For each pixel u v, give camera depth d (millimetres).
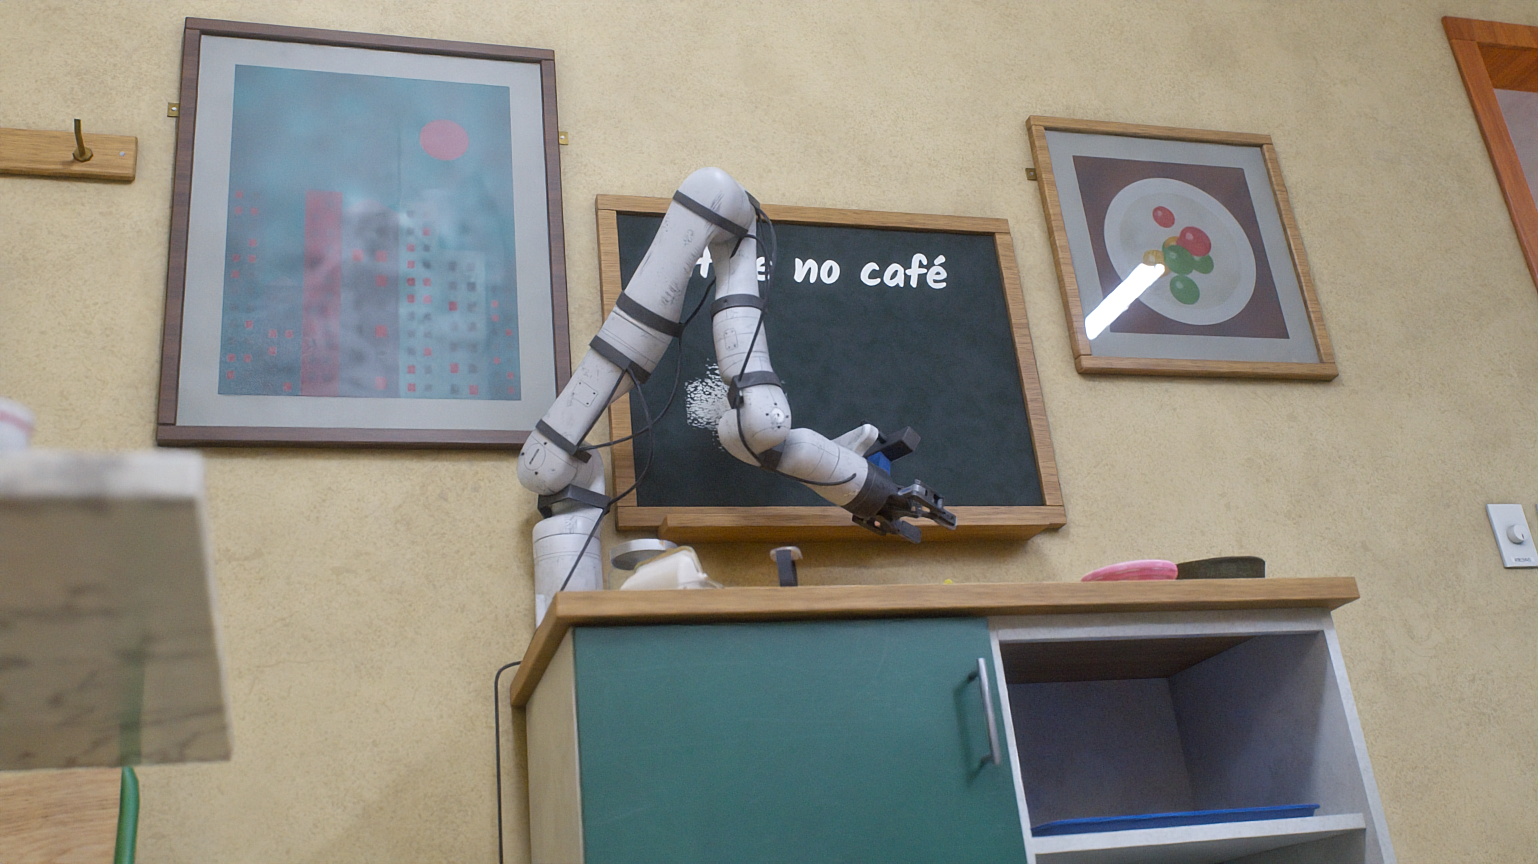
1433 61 2998
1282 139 2783
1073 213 2547
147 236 2070
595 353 1956
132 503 720
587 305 2220
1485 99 2973
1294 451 2479
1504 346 2718
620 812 1506
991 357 2370
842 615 1668
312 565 1943
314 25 2292
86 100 2131
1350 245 2716
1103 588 1753
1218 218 2636
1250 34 2879
